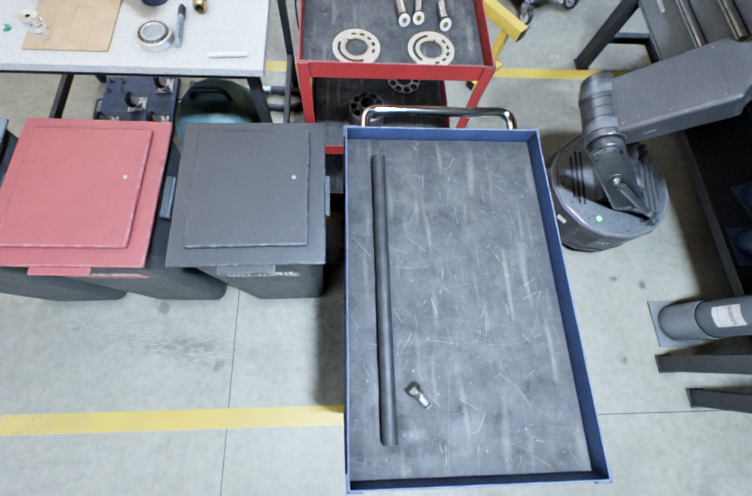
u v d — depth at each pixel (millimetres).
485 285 718
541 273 733
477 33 940
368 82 1296
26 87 1761
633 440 1396
